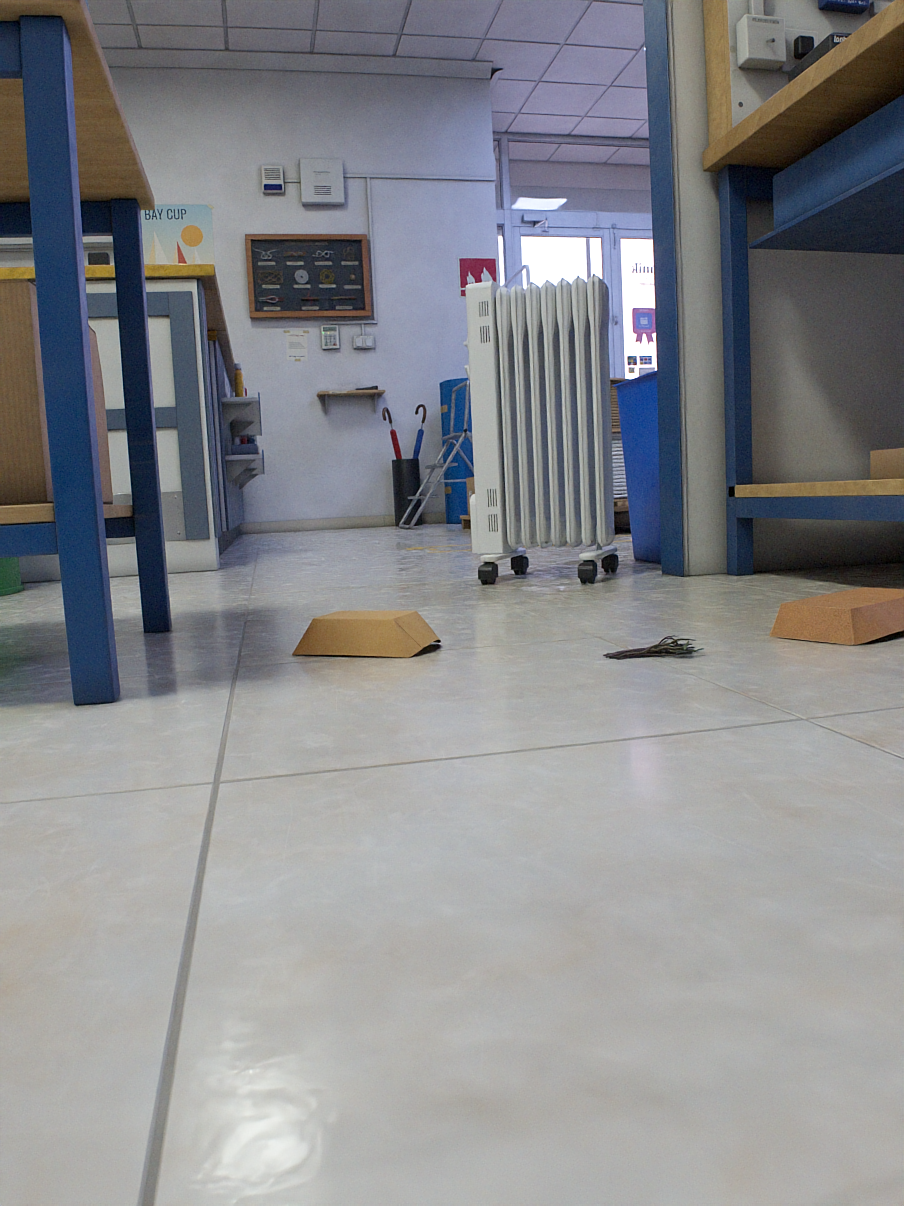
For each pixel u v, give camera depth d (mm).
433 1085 277
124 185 1242
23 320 908
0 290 901
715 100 1710
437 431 6590
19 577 2312
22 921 402
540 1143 248
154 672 1033
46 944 379
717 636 1093
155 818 536
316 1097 273
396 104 6265
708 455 1831
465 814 521
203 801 564
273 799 563
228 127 6050
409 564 2572
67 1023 318
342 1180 237
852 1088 263
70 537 846
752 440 1848
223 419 3637
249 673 997
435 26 5748
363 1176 238
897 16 1176
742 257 1736
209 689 918
